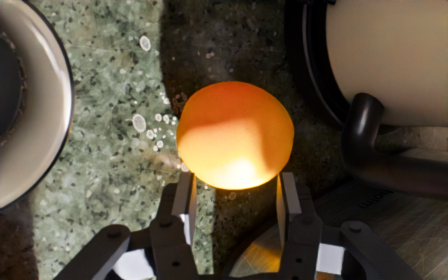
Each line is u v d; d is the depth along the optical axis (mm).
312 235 169
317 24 316
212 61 287
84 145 233
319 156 370
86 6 224
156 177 268
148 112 259
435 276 248
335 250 174
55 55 139
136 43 248
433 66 272
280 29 323
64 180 227
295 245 155
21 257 213
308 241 166
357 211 326
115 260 145
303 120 352
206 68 284
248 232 326
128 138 252
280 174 211
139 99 254
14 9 132
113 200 249
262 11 310
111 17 235
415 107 305
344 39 303
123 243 150
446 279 244
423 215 310
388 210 322
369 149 287
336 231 182
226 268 303
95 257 140
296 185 211
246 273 290
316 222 178
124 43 243
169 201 186
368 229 177
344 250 174
